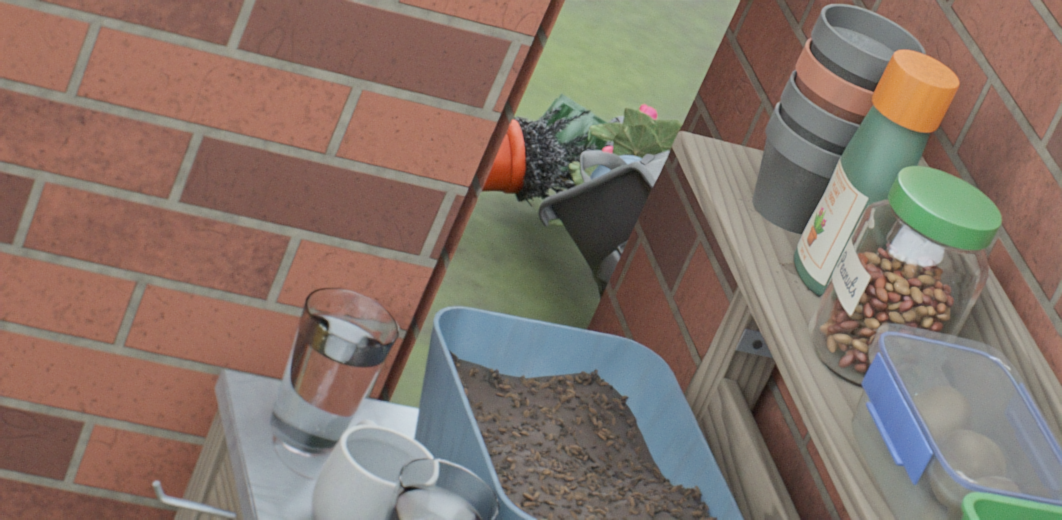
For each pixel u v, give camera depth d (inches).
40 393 100.00
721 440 101.37
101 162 96.20
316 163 98.39
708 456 97.63
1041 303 89.56
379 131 98.43
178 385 101.32
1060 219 89.70
